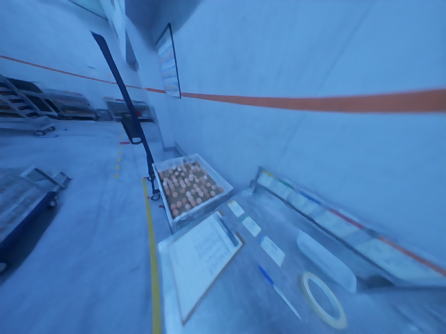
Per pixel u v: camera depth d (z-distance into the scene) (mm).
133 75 5233
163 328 836
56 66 4316
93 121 4772
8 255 1162
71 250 1160
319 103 474
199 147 1684
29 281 1028
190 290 391
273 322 366
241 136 880
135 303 907
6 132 3125
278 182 569
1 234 1086
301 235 581
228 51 776
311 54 466
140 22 1874
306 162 564
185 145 2295
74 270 1053
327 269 485
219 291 396
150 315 870
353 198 479
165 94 2432
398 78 360
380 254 383
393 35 357
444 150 347
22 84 3890
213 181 1163
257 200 746
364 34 383
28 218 1205
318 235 540
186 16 1066
